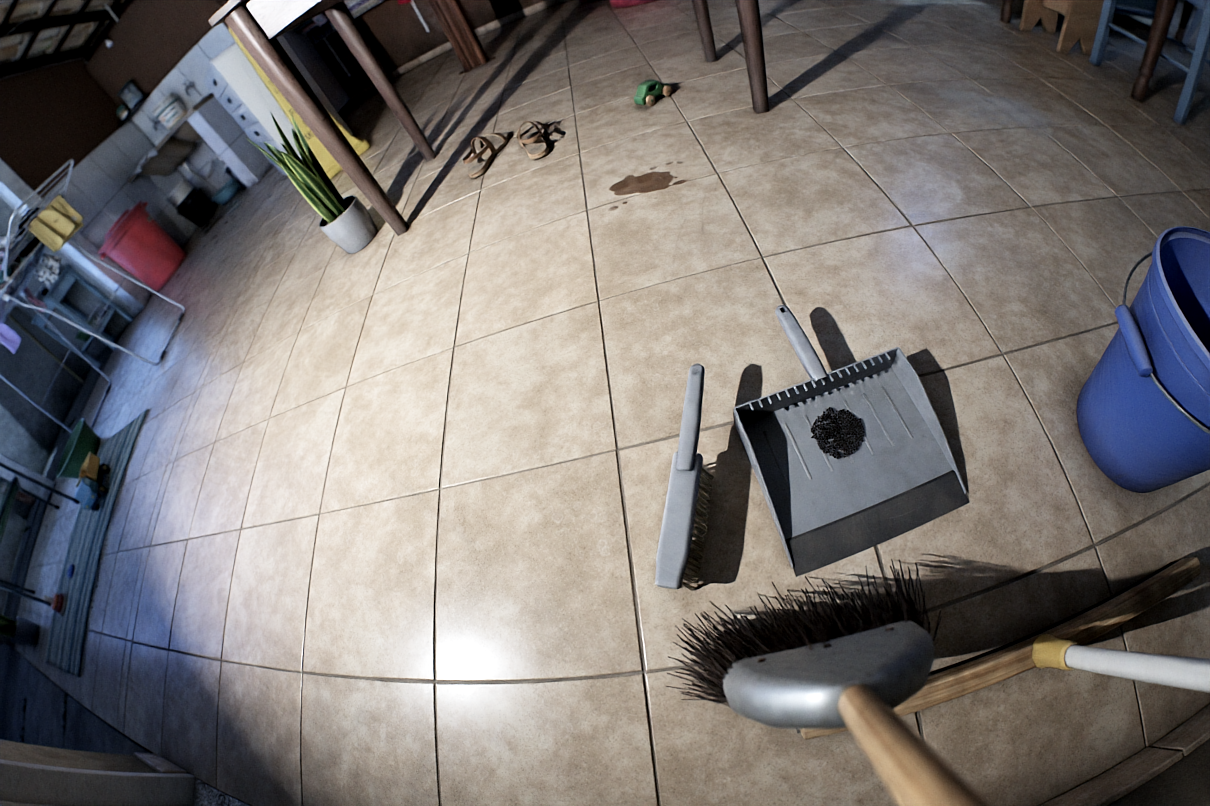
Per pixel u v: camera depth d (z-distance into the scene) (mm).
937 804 86
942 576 423
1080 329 478
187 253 2730
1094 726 267
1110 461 366
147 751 607
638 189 925
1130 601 275
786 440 561
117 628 841
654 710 456
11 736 857
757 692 255
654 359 690
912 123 804
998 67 851
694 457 525
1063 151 638
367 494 741
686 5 1698
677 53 1327
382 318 991
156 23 1743
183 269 2462
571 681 499
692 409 545
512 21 2623
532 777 449
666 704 456
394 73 2807
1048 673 322
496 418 729
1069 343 477
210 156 2911
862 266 656
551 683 504
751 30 778
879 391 549
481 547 624
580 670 503
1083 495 389
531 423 703
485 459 697
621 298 774
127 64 1883
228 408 1088
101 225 2158
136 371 1804
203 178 2930
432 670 552
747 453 566
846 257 674
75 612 978
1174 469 275
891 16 1166
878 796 333
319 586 678
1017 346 508
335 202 1097
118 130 2180
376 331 973
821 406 567
